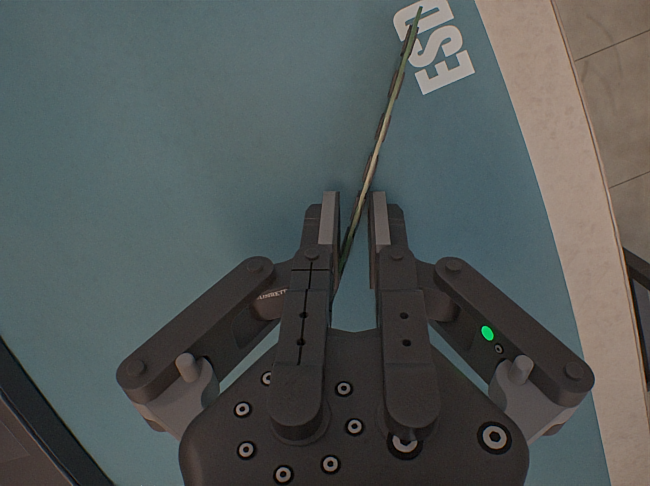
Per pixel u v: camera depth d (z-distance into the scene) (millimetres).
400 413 86
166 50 167
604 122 925
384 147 175
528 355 105
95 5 162
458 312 138
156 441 250
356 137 174
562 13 852
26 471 242
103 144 184
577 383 98
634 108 906
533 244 184
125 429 249
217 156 182
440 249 188
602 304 193
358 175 180
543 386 103
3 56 173
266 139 178
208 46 166
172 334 112
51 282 214
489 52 157
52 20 166
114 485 272
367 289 198
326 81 167
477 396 98
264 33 162
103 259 206
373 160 146
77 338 226
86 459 258
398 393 90
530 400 103
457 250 188
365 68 164
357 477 84
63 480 240
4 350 231
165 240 199
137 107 177
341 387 100
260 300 134
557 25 153
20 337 231
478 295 122
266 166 182
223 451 88
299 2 157
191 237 197
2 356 229
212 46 165
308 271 131
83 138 184
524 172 173
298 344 106
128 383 100
